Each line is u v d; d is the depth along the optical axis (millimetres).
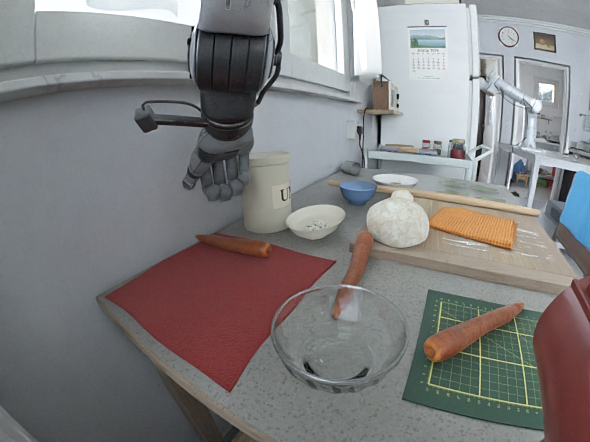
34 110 228
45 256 275
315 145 915
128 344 408
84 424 317
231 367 228
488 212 531
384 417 172
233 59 202
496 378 178
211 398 198
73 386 309
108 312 304
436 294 308
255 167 474
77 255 319
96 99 301
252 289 349
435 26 1146
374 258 412
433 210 556
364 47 1210
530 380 163
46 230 273
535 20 1928
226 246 443
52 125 255
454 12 1054
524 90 3619
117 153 352
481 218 474
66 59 252
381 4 1471
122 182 369
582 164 1126
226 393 203
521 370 177
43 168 257
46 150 256
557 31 1838
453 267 346
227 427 712
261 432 170
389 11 1245
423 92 1350
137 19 318
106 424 358
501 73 2556
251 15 165
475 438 136
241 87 232
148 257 434
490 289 304
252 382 215
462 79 1197
